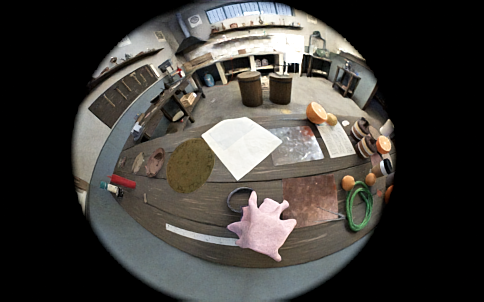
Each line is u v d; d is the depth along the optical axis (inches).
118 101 26.98
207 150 15.64
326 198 7.85
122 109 31.05
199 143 16.89
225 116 70.06
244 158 13.36
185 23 35.46
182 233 9.75
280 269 4.97
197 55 81.24
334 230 5.39
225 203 11.06
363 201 5.06
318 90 64.63
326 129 11.96
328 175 9.01
